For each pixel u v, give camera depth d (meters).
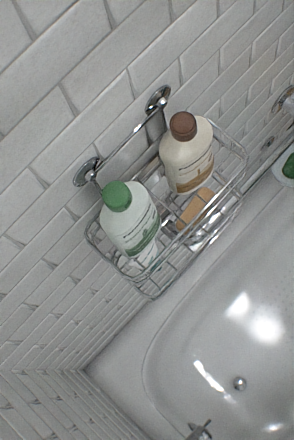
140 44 0.614
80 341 1.391
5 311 0.857
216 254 1.730
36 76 0.509
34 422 0.944
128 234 0.751
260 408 1.928
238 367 1.975
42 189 0.676
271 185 1.763
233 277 2.021
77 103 0.599
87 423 1.217
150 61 0.659
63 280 0.967
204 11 0.673
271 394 1.937
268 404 1.929
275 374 1.954
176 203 1.185
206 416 1.862
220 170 1.289
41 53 0.491
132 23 0.571
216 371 1.978
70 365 1.498
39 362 1.226
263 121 1.278
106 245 1.018
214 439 1.763
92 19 0.514
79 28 0.508
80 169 0.708
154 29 0.614
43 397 1.114
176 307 1.707
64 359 1.394
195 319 1.983
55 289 0.974
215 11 0.696
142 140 0.808
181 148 0.728
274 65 1.045
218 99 0.943
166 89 0.735
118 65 0.610
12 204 0.643
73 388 1.388
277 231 2.057
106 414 1.432
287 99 1.237
